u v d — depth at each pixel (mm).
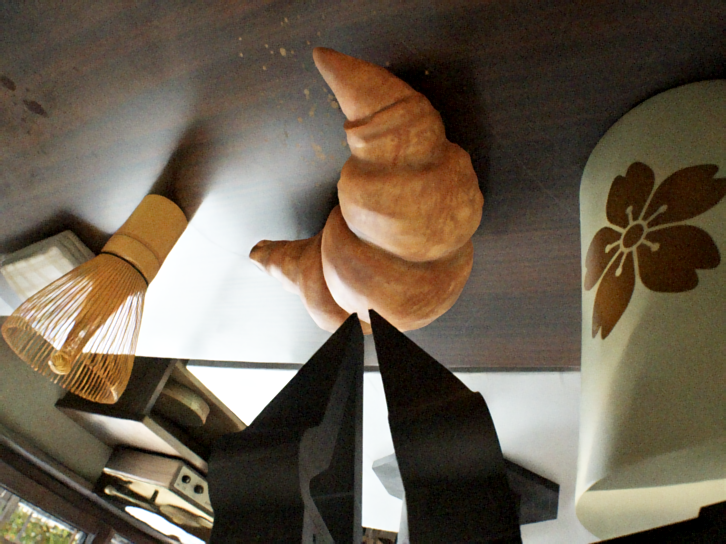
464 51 169
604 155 167
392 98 168
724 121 131
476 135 192
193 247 300
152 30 196
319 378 130
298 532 89
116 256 243
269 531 91
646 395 101
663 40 143
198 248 300
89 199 296
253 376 486
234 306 336
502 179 203
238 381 506
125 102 230
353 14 170
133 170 265
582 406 131
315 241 228
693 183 123
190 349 407
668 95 152
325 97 199
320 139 215
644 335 110
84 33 206
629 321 118
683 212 120
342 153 217
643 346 109
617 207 145
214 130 228
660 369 101
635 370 108
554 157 188
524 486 483
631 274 125
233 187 252
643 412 99
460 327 282
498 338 280
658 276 116
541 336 268
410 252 180
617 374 114
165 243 265
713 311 98
